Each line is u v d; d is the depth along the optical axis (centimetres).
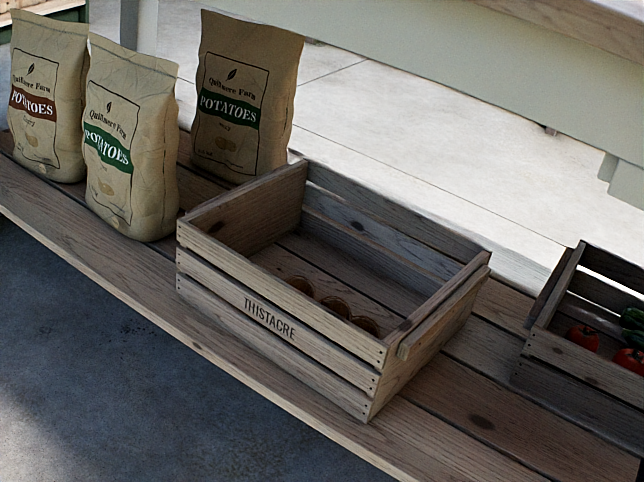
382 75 252.9
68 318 124.1
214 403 112.8
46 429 102.2
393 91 240.5
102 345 119.8
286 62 118.7
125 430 105.1
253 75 121.0
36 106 117.6
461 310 101.2
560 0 43.4
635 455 89.3
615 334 110.0
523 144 219.2
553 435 90.7
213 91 126.5
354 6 58.8
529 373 95.1
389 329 103.9
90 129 110.2
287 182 112.7
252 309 93.0
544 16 44.6
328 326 84.5
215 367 119.7
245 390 116.3
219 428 108.6
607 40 42.7
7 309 123.2
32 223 114.9
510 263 124.8
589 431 92.7
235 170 131.8
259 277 89.1
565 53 49.6
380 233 111.7
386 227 110.5
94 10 283.8
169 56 242.4
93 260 109.0
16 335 118.1
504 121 233.3
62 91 114.4
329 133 203.9
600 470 85.9
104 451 100.9
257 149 128.1
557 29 44.5
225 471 101.7
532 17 45.2
